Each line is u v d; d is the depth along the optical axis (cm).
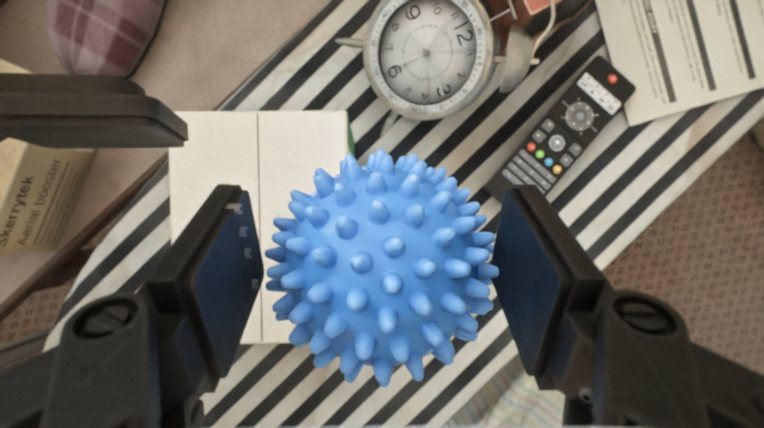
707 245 118.5
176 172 27.7
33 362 6.4
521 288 9.2
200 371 7.9
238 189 10.2
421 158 38.6
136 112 9.4
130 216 38.1
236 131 27.7
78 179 42.5
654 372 5.7
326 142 27.9
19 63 43.1
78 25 38.3
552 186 37.0
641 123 38.9
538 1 30.0
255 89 38.0
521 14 31.1
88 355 5.9
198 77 43.6
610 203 39.1
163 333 6.9
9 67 34.9
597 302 7.3
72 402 5.2
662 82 38.5
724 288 118.9
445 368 39.1
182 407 7.5
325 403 39.1
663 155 39.0
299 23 43.6
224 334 8.7
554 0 30.0
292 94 38.2
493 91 38.6
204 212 8.8
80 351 5.9
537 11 30.0
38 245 41.0
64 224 43.2
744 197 118.3
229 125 27.7
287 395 39.0
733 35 38.6
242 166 27.8
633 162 39.0
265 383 38.9
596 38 38.7
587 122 36.9
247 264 10.2
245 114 27.7
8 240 37.4
